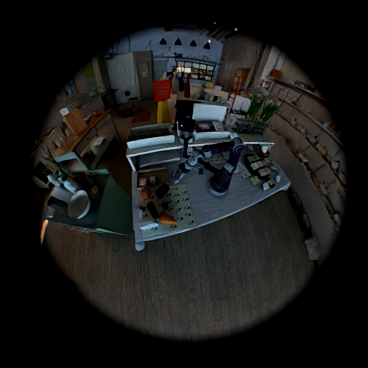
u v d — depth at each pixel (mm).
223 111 863
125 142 2074
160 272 904
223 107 823
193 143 756
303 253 1011
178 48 2488
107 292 617
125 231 868
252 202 743
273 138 2223
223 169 612
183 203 685
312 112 985
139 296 691
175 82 1500
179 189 741
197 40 2192
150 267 920
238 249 1125
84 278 614
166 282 845
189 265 989
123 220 867
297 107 1092
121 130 2378
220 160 948
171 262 988
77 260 710
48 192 1067
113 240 1009
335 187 781
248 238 1213
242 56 1775
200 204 695
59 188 518
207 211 671
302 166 1274
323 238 875
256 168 903
